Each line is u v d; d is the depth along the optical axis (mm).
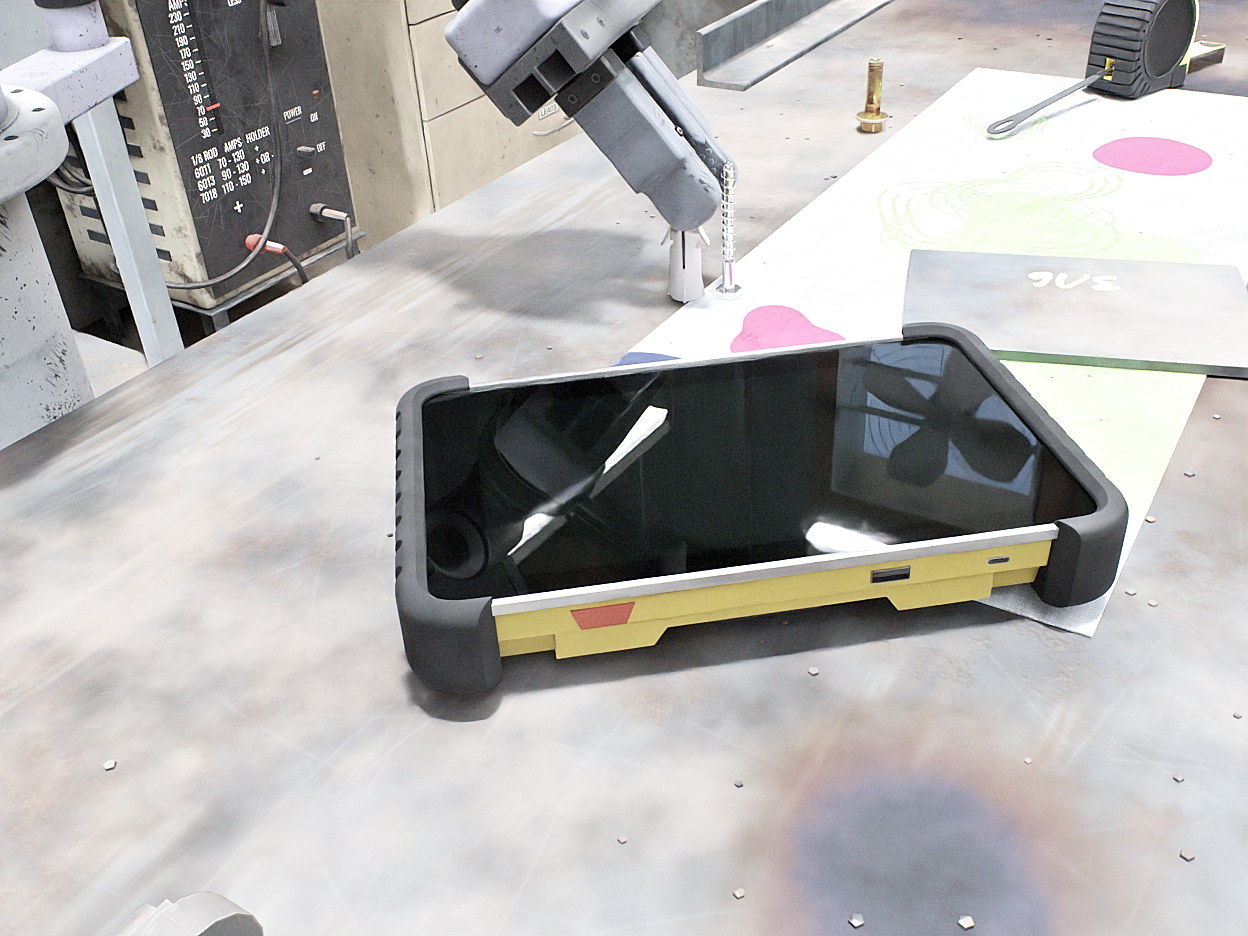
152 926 262
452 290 596
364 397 512
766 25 918
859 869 302
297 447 481
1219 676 351
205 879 309
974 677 356
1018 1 1014
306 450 479
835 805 319
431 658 338
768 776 328
